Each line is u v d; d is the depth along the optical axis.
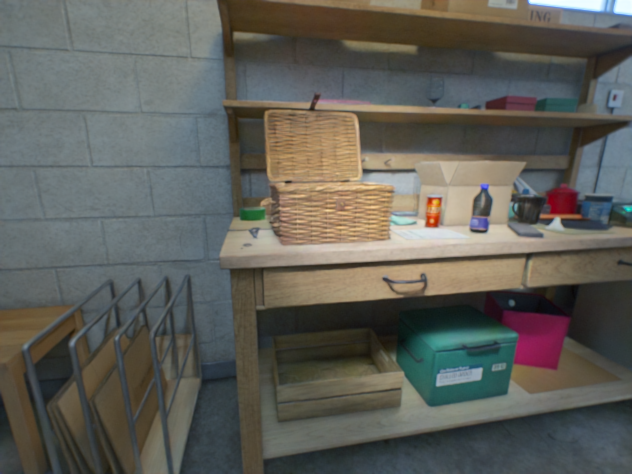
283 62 1.354
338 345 1.514
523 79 1.578
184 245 1.467
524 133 1.649
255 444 0.964
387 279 0.866
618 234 1.007
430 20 1.175
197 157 1.387
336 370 1.415
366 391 1.177
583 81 1.605
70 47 1.207
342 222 0.871
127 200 1.375
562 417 1.391
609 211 1.216
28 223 1.325
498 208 1.177
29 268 1.372
